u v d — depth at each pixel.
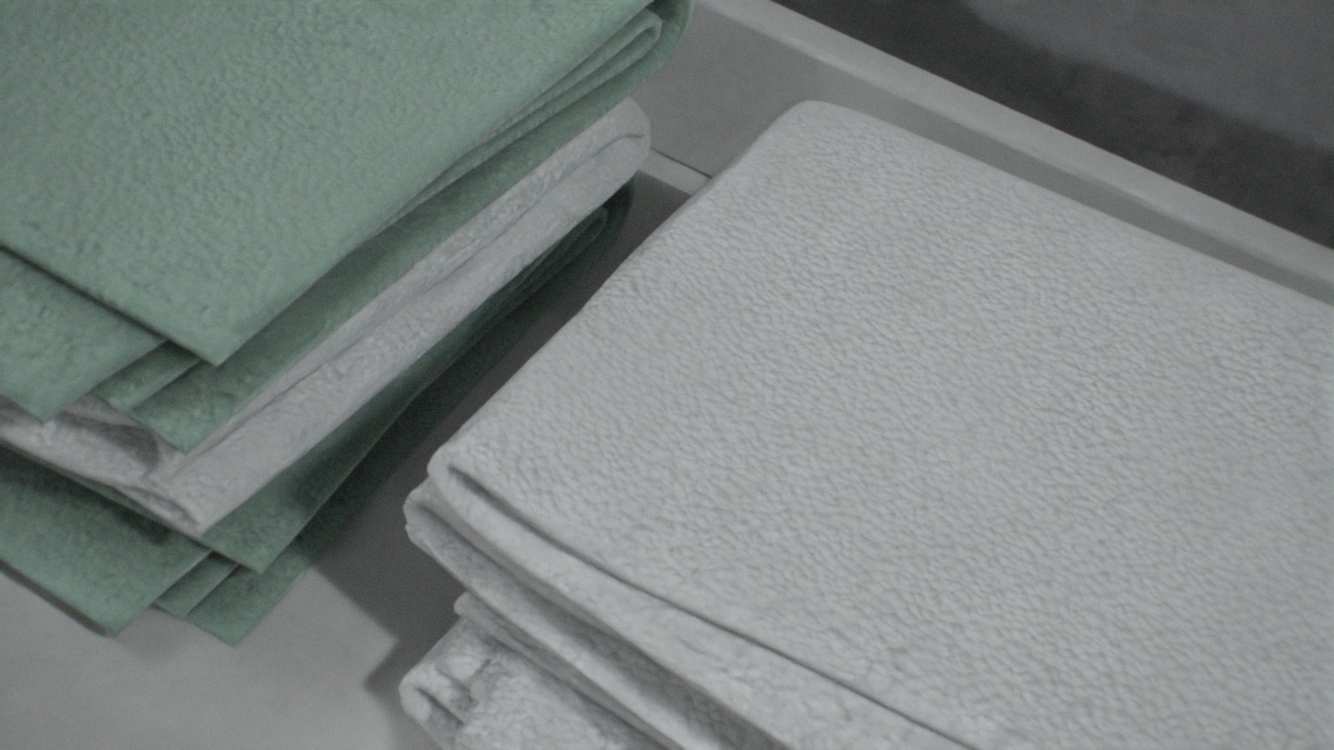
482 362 0.418
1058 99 0.496
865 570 0.300
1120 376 0.339
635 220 0.462
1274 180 0.477
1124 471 0.323
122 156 0.330
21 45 0.348
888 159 0.373
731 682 0.285
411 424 0.402
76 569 0.353
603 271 0.448
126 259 0.311
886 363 0.334
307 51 0.358
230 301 0.308
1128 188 0.414
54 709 0.347
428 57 0.361
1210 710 0.289
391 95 0.351
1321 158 0.467
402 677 0.361
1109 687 0.290
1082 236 0.363
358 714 0.354
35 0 0.357
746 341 0.333
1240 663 0.296
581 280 0.445
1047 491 0.317
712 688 0.284
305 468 0.369
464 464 0.295
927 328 0.341
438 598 0.375
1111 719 0.286
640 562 0.294
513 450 0.300
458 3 0.375
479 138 0.346
